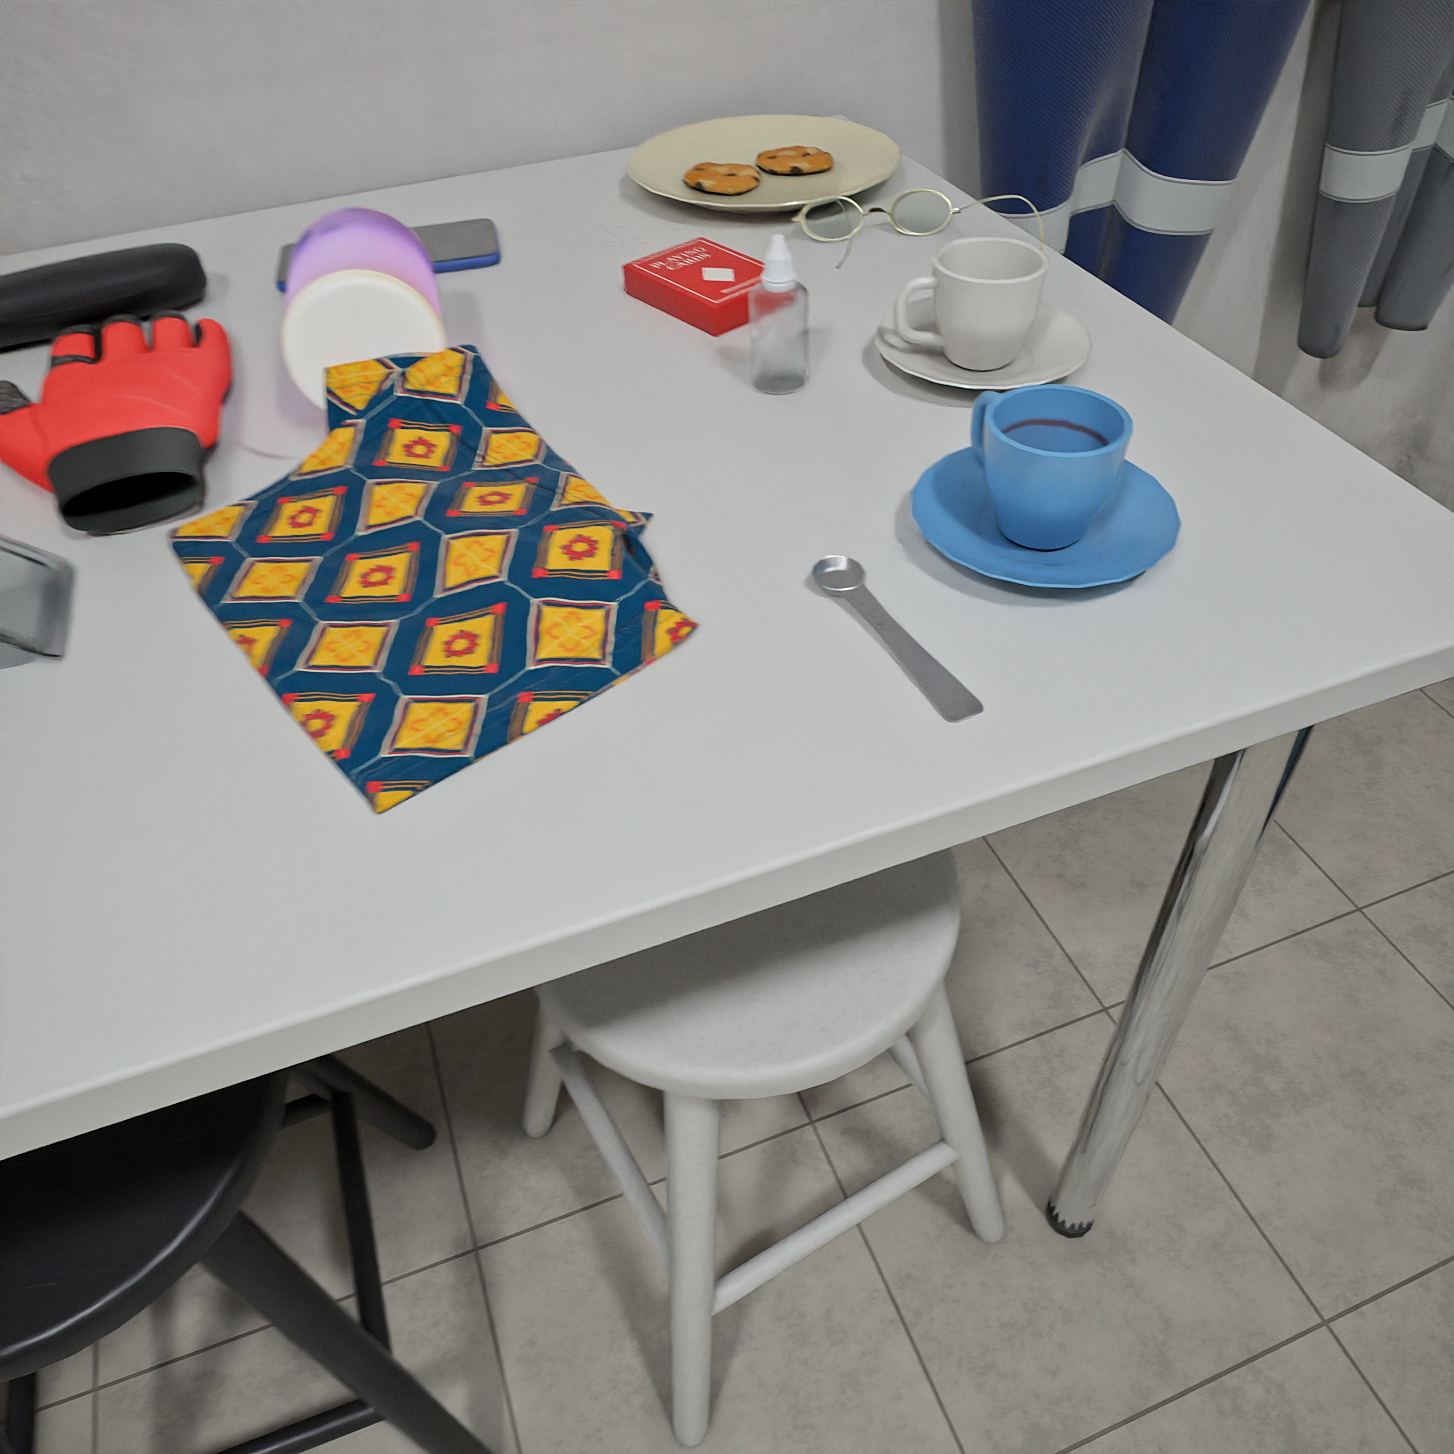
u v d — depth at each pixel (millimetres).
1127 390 615
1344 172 1120
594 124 927
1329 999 1160
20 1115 335
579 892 383
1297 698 441
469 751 428
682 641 476
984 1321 953
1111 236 1087
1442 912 1231
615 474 573
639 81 918
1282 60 983
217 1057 350
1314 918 1233
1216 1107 1082
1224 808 609
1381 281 1270
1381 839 1308
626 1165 868
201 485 551
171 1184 604
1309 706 448
